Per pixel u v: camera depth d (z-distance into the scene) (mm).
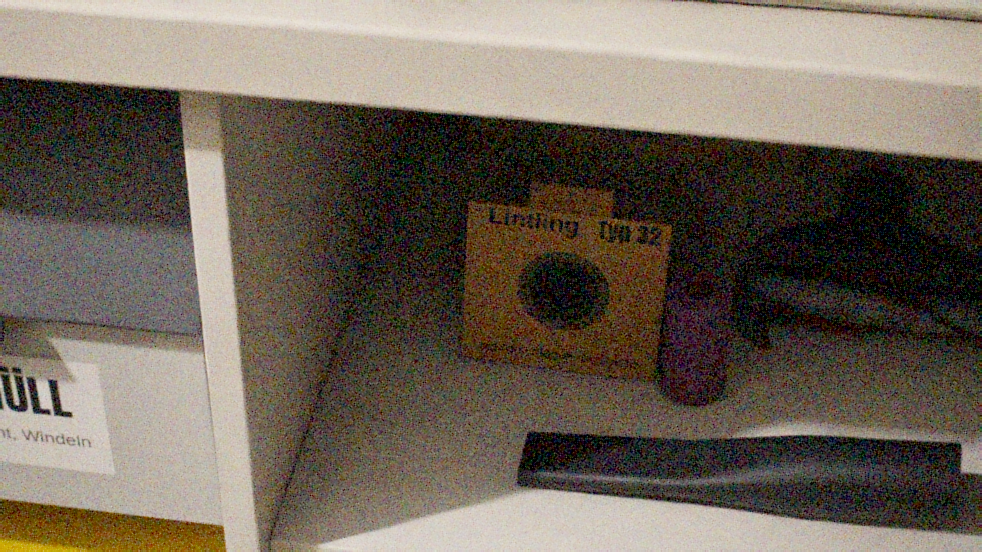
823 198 1297
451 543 1054
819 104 805
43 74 858
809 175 1318
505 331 1154
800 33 815
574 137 1330
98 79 855
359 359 1173
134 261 998
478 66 821
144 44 841
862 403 1139
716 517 1068
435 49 820
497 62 819
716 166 1326
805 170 1322
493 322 1152
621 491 1073
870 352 1175
